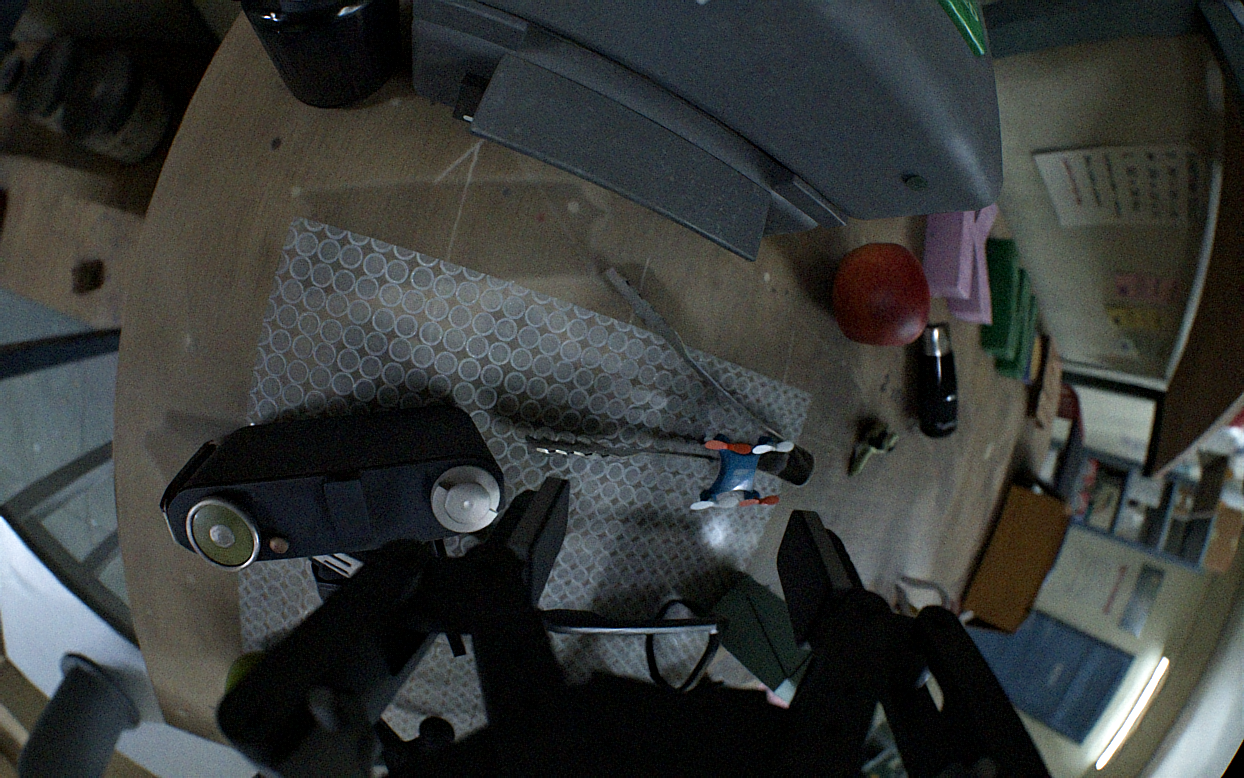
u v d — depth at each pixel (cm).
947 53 7.1
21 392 46.0
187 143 12.4
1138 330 38.0
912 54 6.6
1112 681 116.0
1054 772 115.1
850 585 8.1
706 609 27.6
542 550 10.1
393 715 20.2
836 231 26.8
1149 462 42.2
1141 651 100.8
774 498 23.1
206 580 15.3
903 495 36.4
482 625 6.2
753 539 28.1
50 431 52.5
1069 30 10.7
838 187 13.2
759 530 28.2
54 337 27.6
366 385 17.7
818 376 27.9
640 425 23.1
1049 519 47.5
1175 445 25.0
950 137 8.1
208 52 45.5
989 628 51.8
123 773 36.8
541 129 12.4
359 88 13.6
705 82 10.5
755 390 25.8
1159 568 117.1
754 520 27.8
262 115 13.7
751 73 9.3
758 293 24.8
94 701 14.7
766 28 7.5
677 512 25.0
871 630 6.6
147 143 41.6
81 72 23.1
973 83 7.8
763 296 25.0
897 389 32.6
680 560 25.8
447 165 17.5
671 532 25.1
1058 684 169.1
